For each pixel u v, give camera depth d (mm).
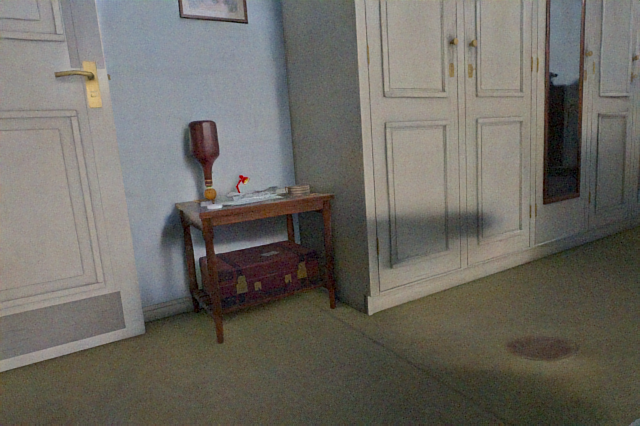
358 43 1549
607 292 1808
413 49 1683
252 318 1802
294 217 2184
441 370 1295
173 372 1399
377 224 1684
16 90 1417
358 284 1775
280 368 1375
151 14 1740
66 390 1337
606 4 2374
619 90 2551
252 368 1388
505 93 1991
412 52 1682
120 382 1361
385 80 1617
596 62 2388
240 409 1172
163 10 1762
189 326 1766
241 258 1797
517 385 1191
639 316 1563
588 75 2360
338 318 1738
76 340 1587
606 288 1854
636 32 2583
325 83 1775
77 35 1489
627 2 2487
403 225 1753
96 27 1517
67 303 1559
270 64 2030
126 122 1733
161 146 1812
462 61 1837
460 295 1893
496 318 1631
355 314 1766
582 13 2257
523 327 1541
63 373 1447
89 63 1514
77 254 1553
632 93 2636
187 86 1843
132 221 1783
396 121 1680
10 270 1453
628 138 2670
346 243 1812
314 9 1768
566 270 2125
